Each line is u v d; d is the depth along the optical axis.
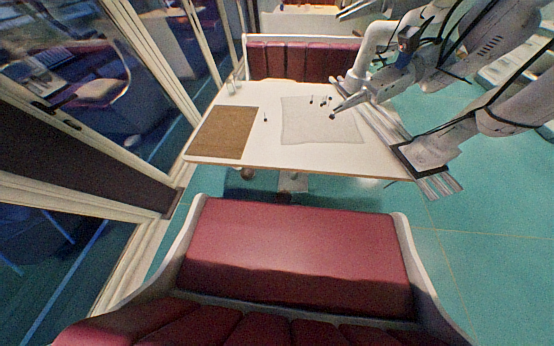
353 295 0.542
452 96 2.059
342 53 1.062
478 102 0.321
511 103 0.236
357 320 0.511
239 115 0.691
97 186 0.702
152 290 0.485
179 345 0.266
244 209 0.732
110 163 0.751
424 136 0.474
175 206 1.201
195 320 0.375
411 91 2.124
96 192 0.700
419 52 0.312
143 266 0.978
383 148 0.576
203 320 0.382
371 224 0.682
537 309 0.808
